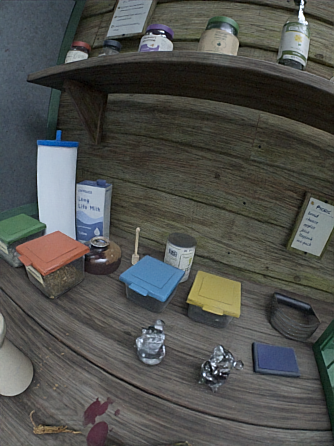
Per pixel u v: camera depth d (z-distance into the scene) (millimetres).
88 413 167
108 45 356
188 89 394
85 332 288
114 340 293
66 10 369
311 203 453
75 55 357
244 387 253
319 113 301
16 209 543
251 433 178
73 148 421
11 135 442
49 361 213
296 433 171
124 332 315
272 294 520
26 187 570
